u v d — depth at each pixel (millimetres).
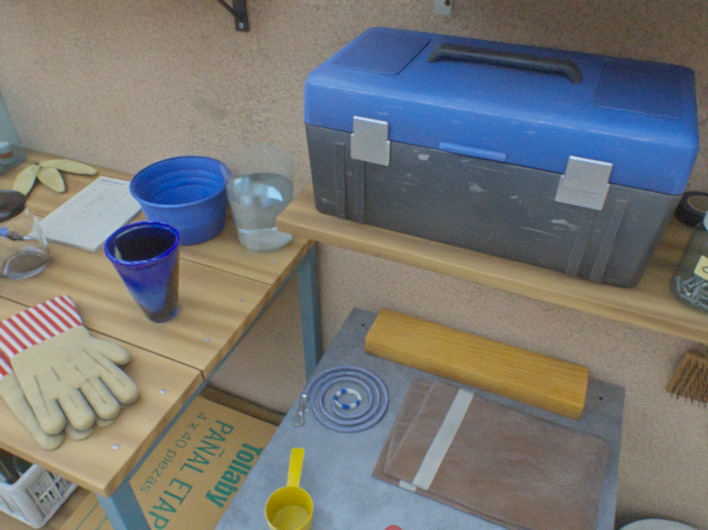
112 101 1101
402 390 995
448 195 635
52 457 677
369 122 612
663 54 685
